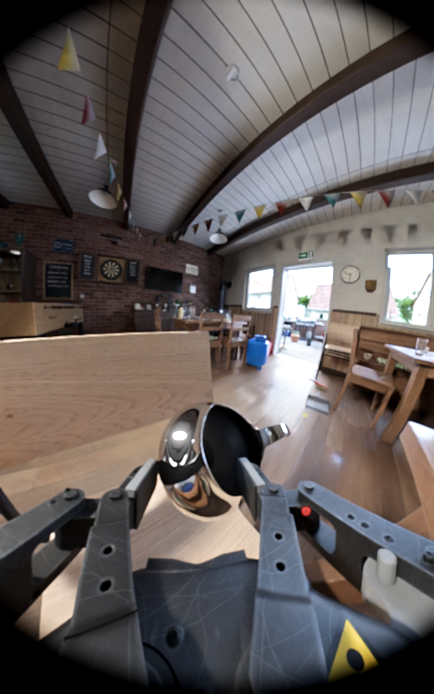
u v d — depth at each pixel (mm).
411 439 81
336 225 1570
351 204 1168
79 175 787
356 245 1416
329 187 1051
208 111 474
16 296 1029
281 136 586
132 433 679
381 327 1308
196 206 1677
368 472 417
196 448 69
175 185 1319
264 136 624
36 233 1028
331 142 556
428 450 54
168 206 1740
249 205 1706
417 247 816
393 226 968
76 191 987
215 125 595
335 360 1850
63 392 131
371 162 564
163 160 921
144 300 2729
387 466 406
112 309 2295
